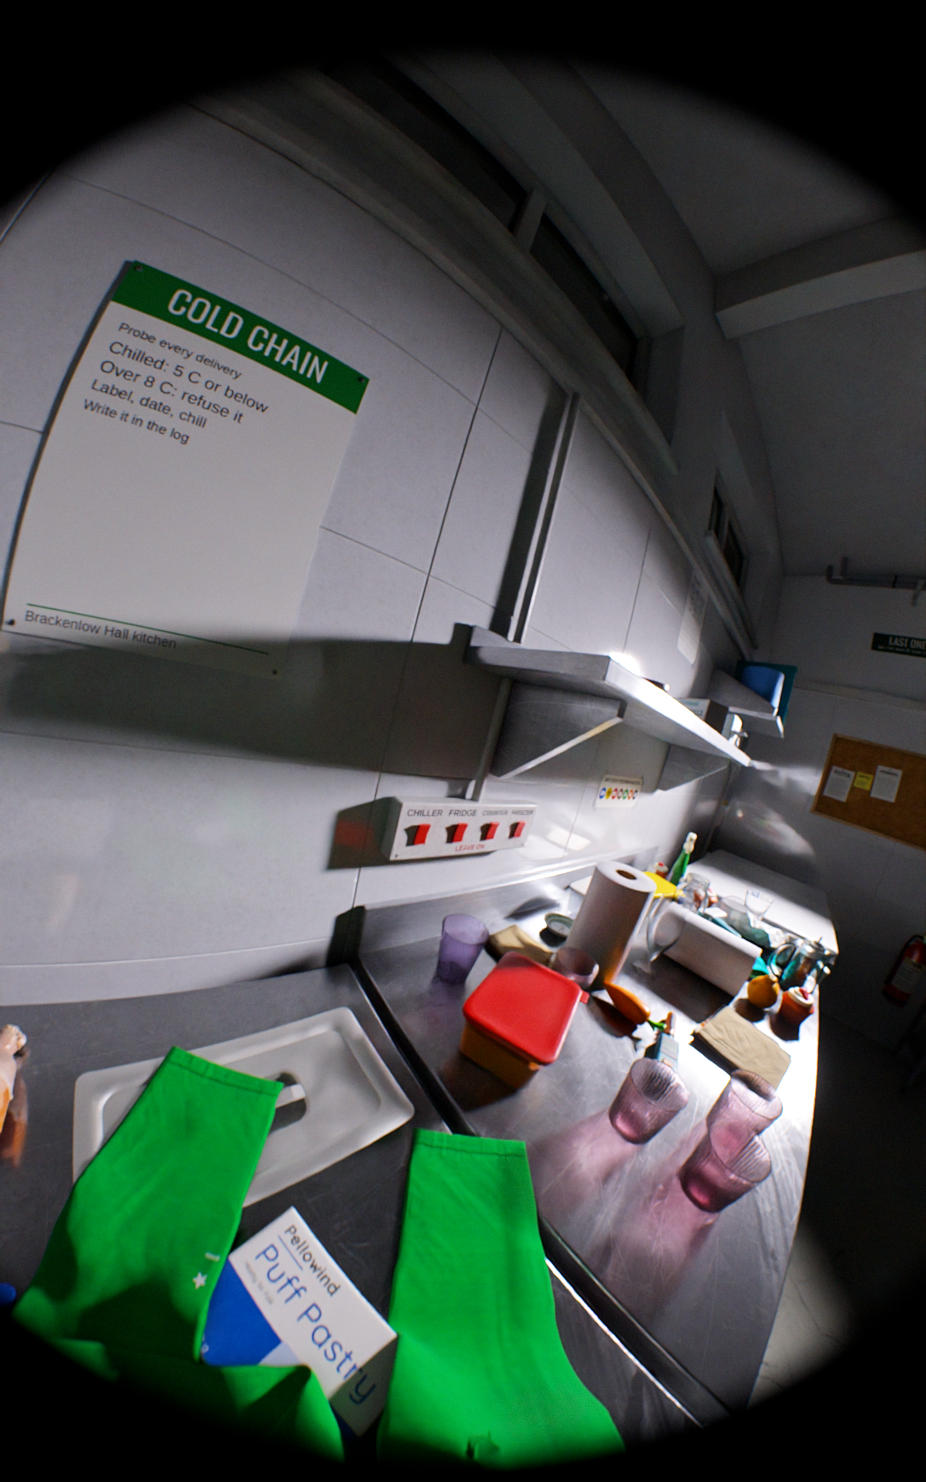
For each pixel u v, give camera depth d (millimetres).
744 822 2289
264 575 365
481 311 400
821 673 1955
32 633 242
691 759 1161
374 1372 93
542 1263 189
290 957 515
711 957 655
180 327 224
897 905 1454
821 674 1955
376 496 415
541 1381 94
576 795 893
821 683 1930
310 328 296
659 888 975
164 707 341
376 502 418
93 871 324
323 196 225
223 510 318
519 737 621
